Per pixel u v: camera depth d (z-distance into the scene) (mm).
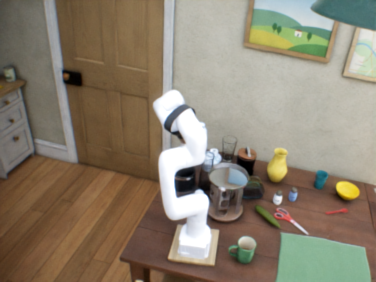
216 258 1391
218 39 2123
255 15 1998
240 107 2355
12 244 2081
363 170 2470
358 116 2251
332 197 1853
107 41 2243
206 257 1367
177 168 1174
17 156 2635
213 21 2067
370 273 1437
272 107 2317
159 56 2245
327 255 1490
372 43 1975
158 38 2179
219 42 2133
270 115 2352
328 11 1024
